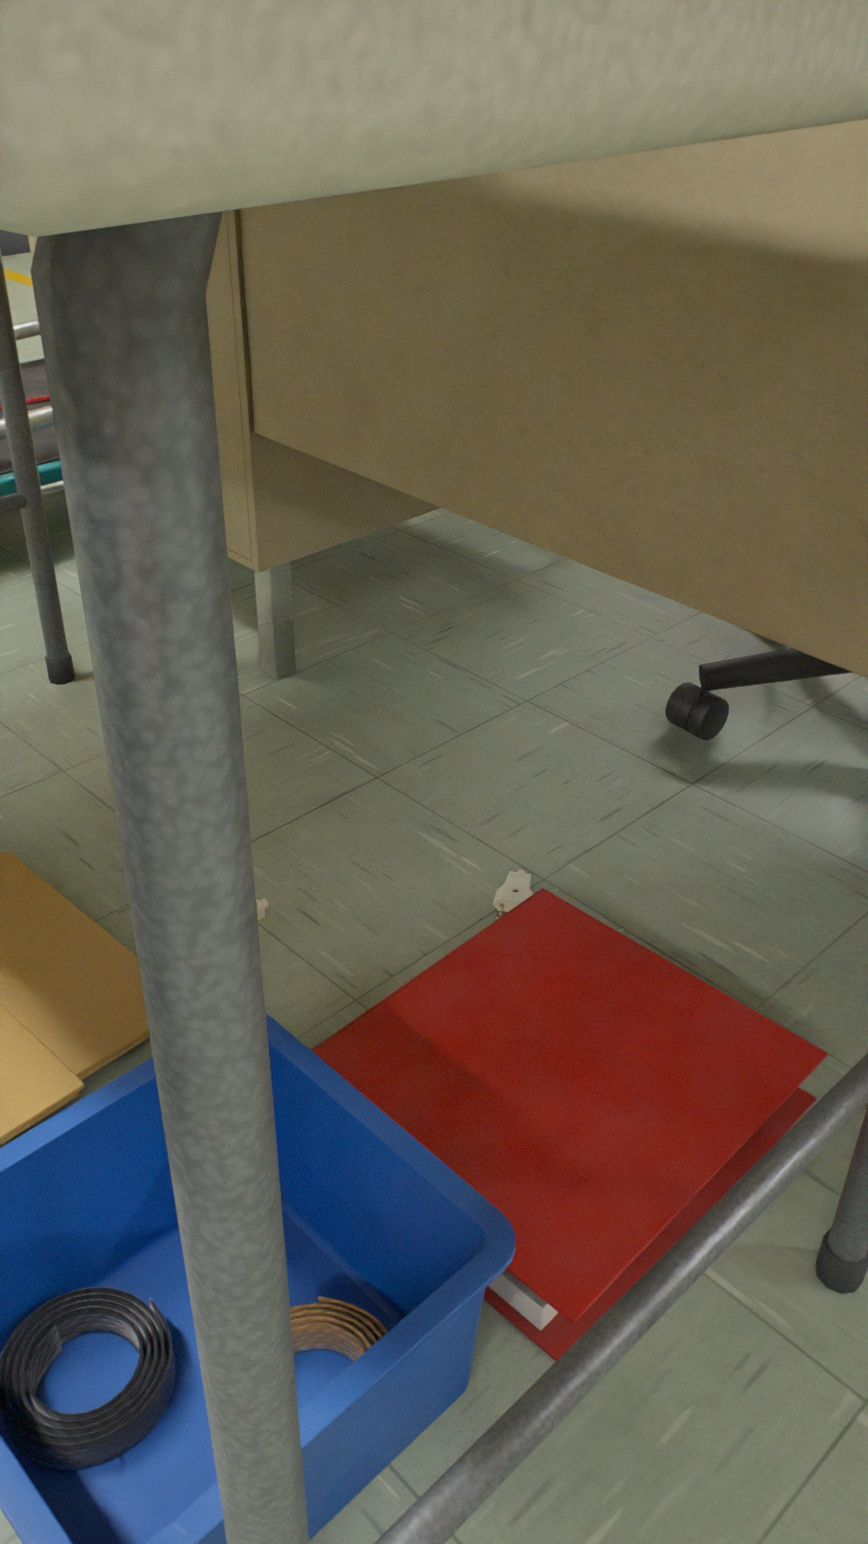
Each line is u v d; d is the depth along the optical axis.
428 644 1.523
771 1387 0.743
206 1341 0.306
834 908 1.113
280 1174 0.834
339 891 1.124
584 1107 0.855
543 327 0.938
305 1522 0.367
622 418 0.916
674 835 1.202
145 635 0.196
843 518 0.817
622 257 0.864
